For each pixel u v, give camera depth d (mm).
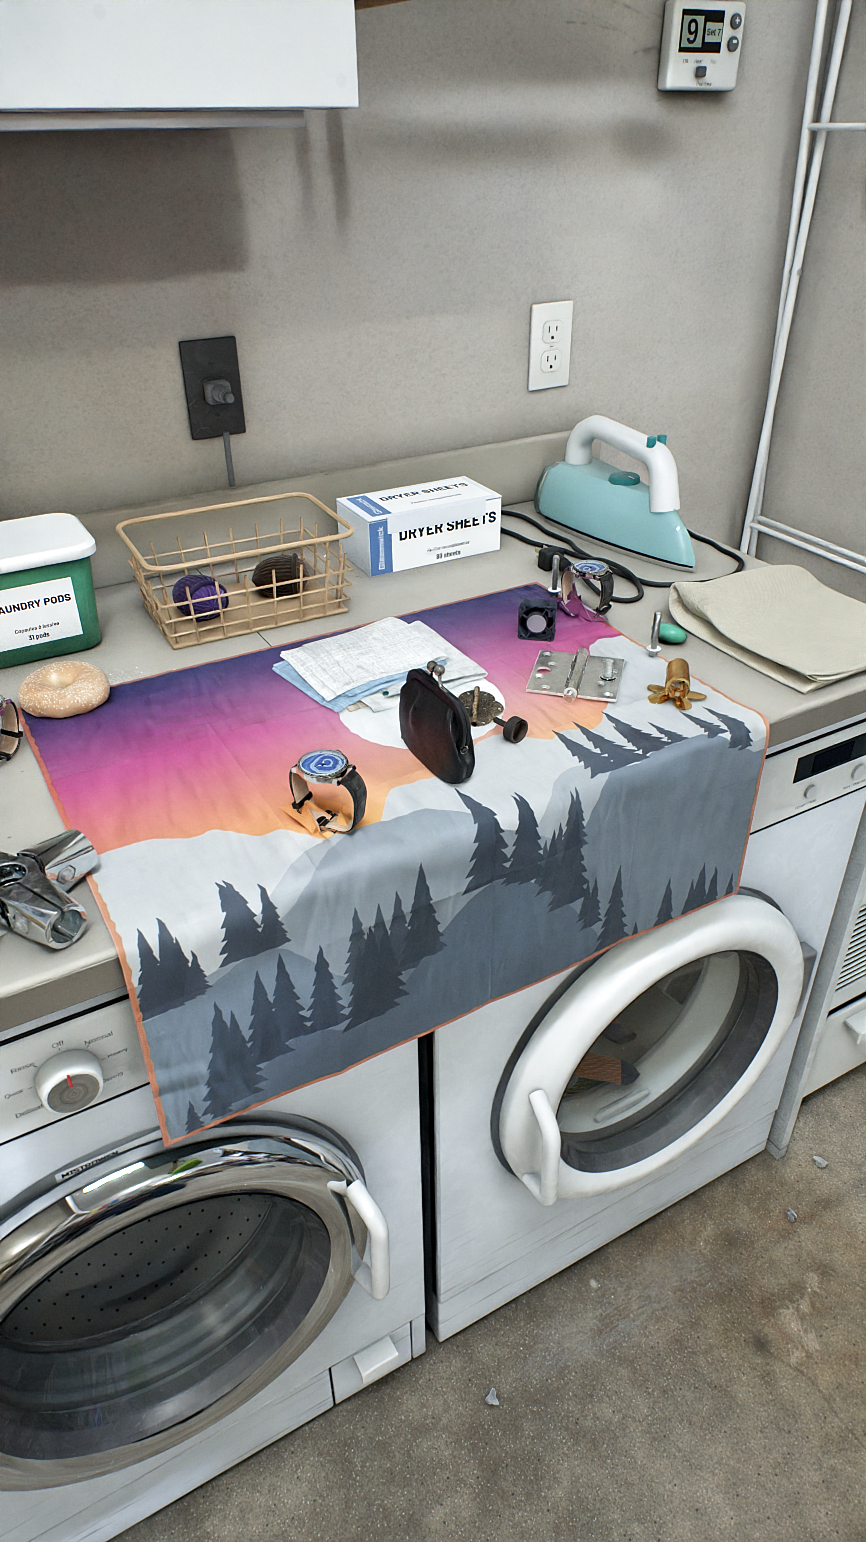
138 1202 817
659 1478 1207
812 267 1521
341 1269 1023
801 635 1065
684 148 1362
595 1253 1446
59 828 800
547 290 1363
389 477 1331
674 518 1228
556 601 1065
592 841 879
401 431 1355
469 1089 1064
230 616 1125
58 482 1166
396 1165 1064
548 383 1429
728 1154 1507
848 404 1533
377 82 1129
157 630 1108
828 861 1216
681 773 896
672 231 1416
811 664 996
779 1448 1233
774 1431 1249
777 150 1438
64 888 724
